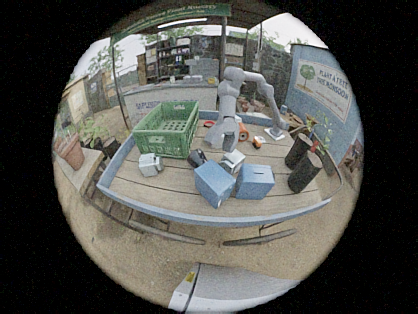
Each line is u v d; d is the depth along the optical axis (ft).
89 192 3.186
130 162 1.805
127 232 2.583
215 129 1.320
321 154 5.248
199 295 0.377
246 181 1.142
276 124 2.383
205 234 2.998
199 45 7.728
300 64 5.846
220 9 1.874
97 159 1.315
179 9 1.817
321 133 5.261
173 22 4.058
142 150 1.846
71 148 0.774
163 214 1.030
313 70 4.412
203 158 1.645
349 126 2.174
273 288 0.346
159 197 1.391
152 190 1.457
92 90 9.448
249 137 2.445
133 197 1.327
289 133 2.761
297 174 1.311
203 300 0.307
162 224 3.114
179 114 2.709
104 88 9.789
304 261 1.427
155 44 7.244
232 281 0.851
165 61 8.910
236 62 8.520
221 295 0.403
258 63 4.966
